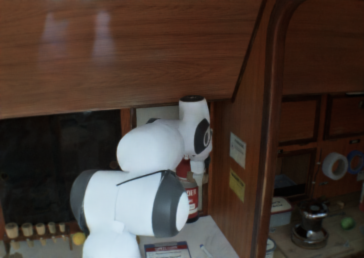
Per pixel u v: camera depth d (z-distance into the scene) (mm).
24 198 1586
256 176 1078
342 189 1718
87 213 630
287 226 1454
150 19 900
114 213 617
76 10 827
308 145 1572
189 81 1095
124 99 1085
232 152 1237
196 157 1133
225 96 1182
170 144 721
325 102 1532
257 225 1075
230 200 1290
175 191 622
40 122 1573
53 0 791
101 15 856
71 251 1259
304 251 1289
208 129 1029
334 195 1713
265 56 946
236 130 1192
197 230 1405
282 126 1488
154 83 1067
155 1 864
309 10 991
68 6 813
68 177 1653
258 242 1081
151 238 1353
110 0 831
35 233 1236
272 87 935
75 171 1657
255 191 1092
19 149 1378
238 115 1166
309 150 1564
